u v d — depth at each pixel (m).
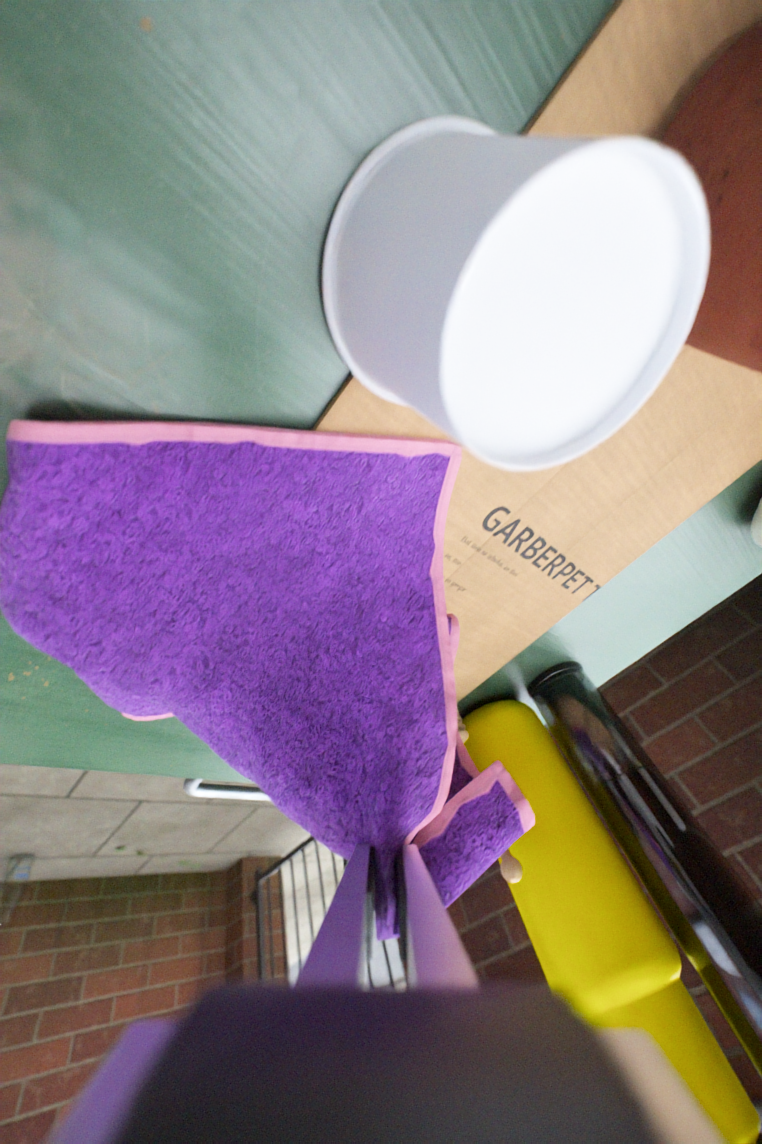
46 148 0.097
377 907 0.142
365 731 0.166
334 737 0.168
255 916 1.836
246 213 0.113
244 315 0.128
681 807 0.248
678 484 0.222
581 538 0.229
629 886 0.237
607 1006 0.208
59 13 0.086
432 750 0.162
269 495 0.159
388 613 0.184
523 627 0.271
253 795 0.347
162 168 0.104
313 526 0.173
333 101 0.104
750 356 0.114
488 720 0.312
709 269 0.109
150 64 0.093
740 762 0.838
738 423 0.205
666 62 0.112
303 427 0.154
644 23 0.107
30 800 1.246
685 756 0.904
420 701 0.170
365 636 0.181
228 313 0.126
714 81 0.106
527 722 0.310
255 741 0.173
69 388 0.128
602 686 1.080
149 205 0.107
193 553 0.162
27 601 0.142
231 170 0.107
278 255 0.121
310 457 0.154
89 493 0.135
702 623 0.971
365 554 0.184
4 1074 1.252
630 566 0.266
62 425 0.122
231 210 0.112
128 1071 0.050
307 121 0.105
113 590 0.152
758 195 0.094
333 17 0.096
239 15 0.092
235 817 1.681
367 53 0.101
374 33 0.099
